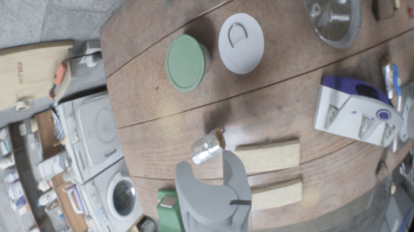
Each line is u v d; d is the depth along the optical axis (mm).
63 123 1031
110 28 480
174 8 358
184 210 162
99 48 583
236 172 170
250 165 308
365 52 164
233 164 186
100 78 1206
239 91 316
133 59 442
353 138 185
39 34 298
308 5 216
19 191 612
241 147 327
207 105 354
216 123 349
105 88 1762
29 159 896
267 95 290
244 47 297
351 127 187
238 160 192
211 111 351
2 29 142
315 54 232
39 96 670
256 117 306
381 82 139
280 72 272
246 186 148
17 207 559
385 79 120
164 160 438
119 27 457
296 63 254
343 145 212
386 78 116
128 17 432
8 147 612
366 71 167
